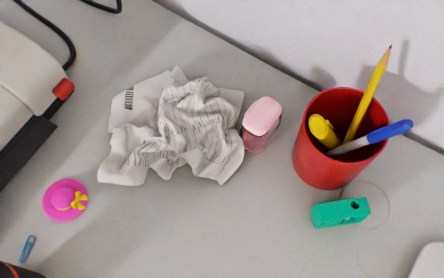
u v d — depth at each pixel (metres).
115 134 0.537
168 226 0.531
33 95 0.517
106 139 0.568
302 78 0.612
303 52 0.564
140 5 0.638
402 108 0.550
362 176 0.555
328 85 0.593
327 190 0.546
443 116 0.524
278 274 0.514
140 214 0.535
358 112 0.483
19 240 0.525
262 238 0.527
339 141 0.529
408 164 0.561
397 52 0.479
